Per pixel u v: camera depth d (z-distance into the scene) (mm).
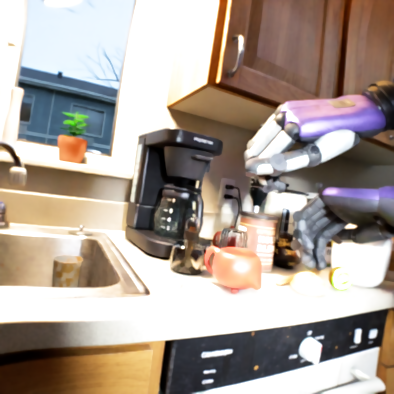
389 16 1050
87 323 353
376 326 689
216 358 474
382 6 1026
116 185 974
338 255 716
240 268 485
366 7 996
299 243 595
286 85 844
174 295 477
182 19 993
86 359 376
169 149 734
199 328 427
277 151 478
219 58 758
